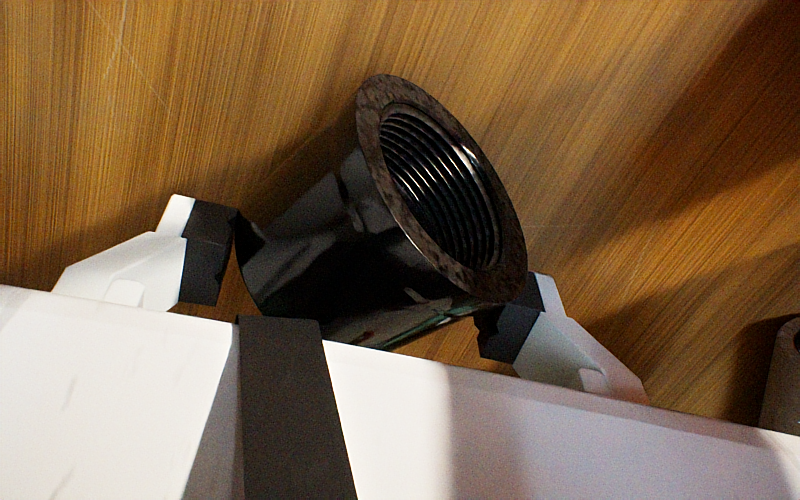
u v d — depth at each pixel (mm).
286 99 172
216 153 183
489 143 175
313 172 139
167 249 141
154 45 167
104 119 180
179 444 97
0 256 209
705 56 158
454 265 134
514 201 184
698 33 156
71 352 104
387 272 132
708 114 166
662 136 170
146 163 186
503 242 159
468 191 170
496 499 104
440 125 164
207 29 163
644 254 191
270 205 147
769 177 175
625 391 142
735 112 166
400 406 112
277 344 114
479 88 166
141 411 100
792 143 169
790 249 186
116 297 126
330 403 103
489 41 160
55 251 207
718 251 188
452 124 167
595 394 129
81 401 99
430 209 176
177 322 115
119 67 171
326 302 141
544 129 171
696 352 210
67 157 187
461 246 169
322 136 142
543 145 174
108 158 186
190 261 149
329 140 138
